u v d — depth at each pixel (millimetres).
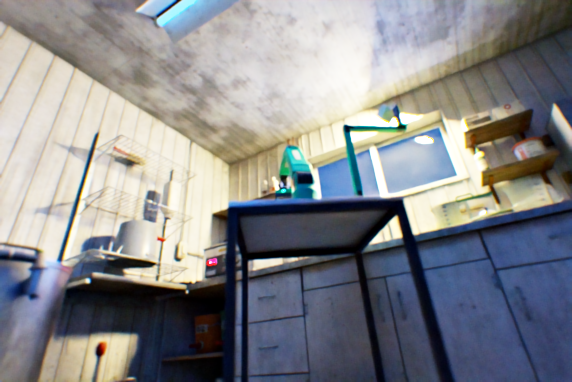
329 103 2528
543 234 1192
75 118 1909
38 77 1786
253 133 2794
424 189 2112
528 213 1220
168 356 1959
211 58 2037
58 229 1645
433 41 2070
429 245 1380
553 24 2033
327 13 1828
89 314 1656
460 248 1315
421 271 883
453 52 2168
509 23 1996
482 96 2173
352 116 2680
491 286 1210
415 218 2074
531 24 2017
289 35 1936
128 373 1742
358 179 1300
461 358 1170
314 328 1492
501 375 1096
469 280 1254
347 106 2581
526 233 1220
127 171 2120
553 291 1114
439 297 1283
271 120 2655
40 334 990
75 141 1862
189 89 2262
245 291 1328
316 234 1246
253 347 1612
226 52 2006
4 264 940
